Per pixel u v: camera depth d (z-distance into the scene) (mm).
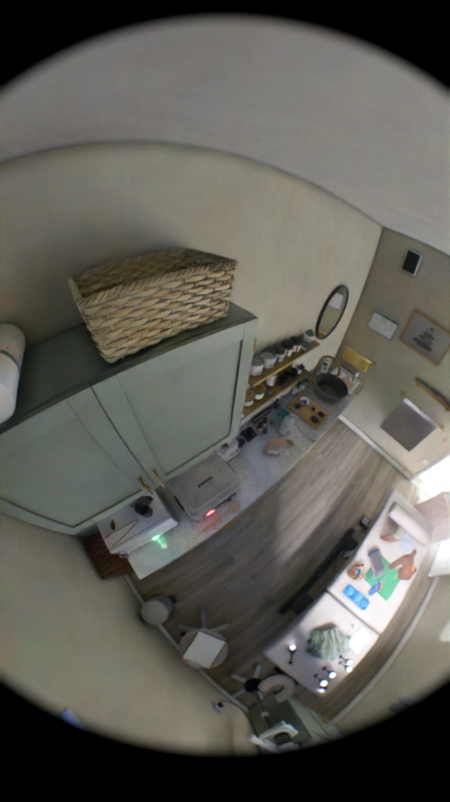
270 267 870
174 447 698
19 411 288
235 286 819
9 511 325
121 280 484
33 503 387
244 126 228
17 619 228
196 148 362
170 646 876
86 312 289
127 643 603
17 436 277
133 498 721
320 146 260
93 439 432
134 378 409
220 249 661
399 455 2218
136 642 668
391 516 1292
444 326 1303
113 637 571
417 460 1985
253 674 739
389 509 1351
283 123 195
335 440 2660
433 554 1323
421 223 580
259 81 87
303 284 1119
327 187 651
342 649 553
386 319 1809
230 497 1250
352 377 2443
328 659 545
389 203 530
